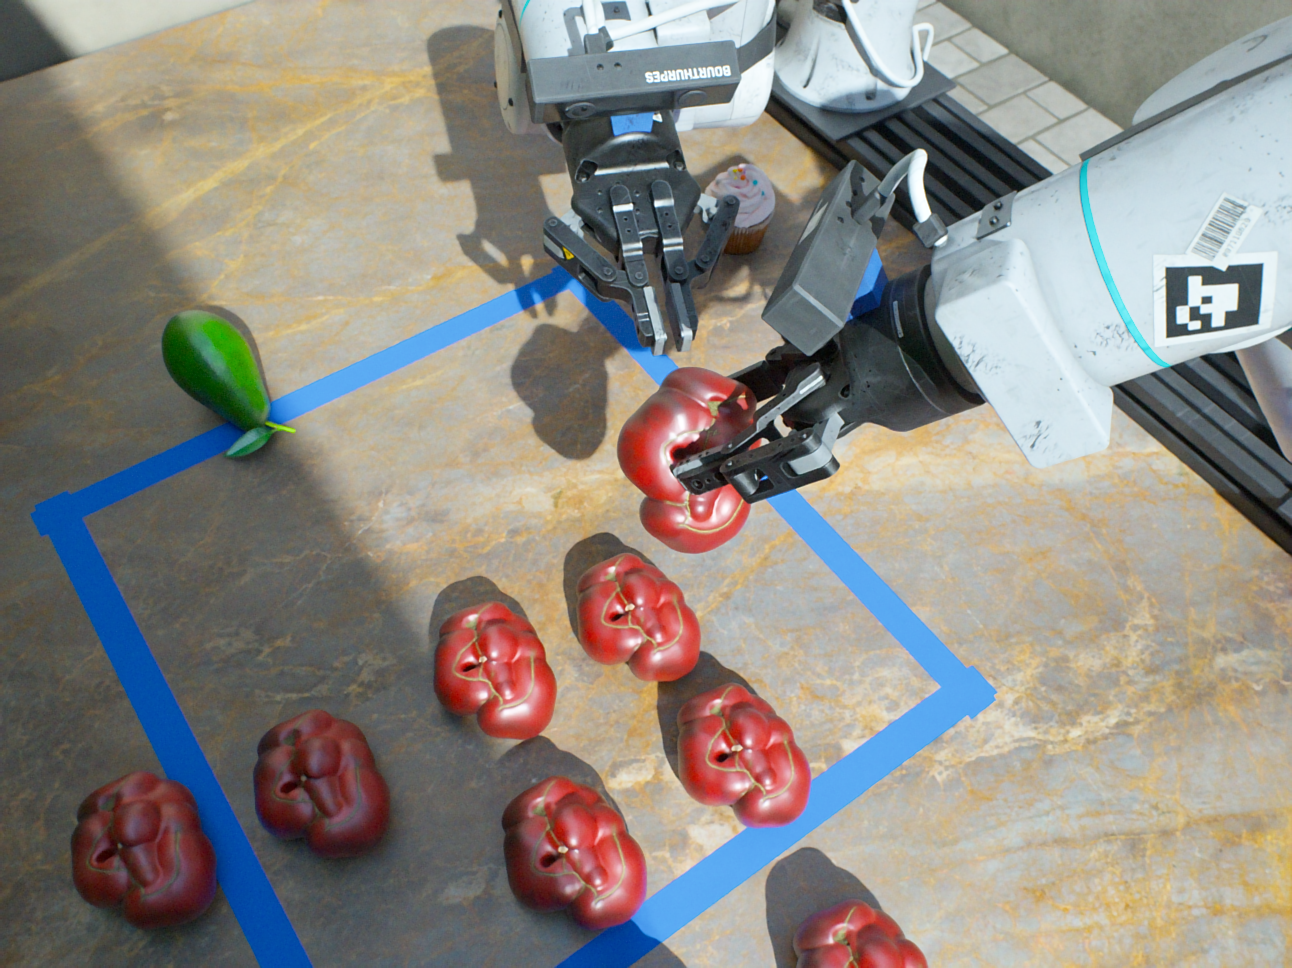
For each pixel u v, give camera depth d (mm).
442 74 1224
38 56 1677
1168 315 421
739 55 795
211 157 1129
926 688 824
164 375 964
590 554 878
